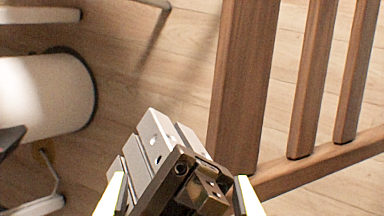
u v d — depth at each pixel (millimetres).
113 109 1694
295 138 590
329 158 637
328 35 584
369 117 1260
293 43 1338
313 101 594
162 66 1568
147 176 233
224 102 474
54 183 1891
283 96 1372
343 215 1326
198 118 1522
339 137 673
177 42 1527
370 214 1289
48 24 1802
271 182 548
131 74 1635
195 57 1501
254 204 208
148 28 1577
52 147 1866
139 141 270
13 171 2007
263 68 507
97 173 1769
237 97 487
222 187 228
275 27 505
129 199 237
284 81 1365
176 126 277
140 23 1590
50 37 1805
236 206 218
